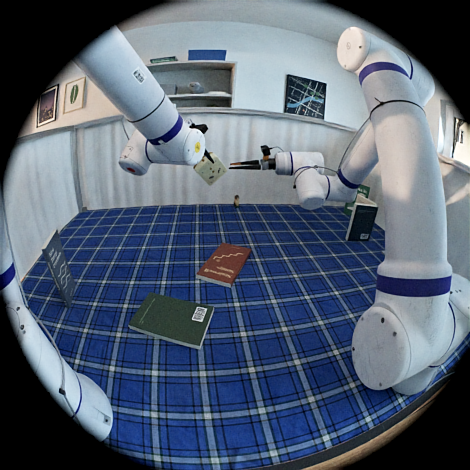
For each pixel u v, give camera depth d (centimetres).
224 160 125.1
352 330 57.7
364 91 33.9
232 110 109.0
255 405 38.5
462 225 63.9
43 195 75.8
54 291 57.6
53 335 42.4
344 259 91.7
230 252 88.2
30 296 51.3
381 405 34.3
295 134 124.0
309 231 112.8
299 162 84.8
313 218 128.1
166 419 32.7
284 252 93.9
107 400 31.6
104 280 68.3
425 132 25.5
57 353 23.6
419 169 26.2
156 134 43.7
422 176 26.0
